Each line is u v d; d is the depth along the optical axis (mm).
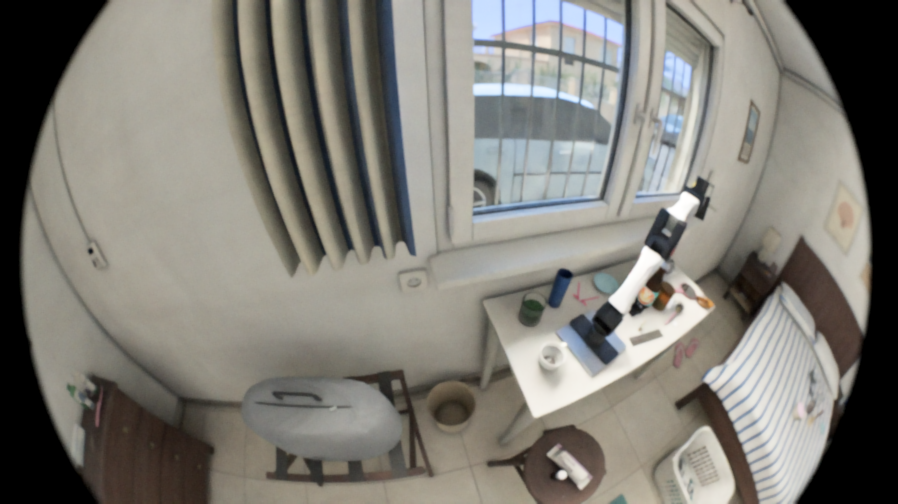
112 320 475
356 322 851
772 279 994
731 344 1204
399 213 548
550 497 567
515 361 713
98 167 195
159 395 800
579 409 1180
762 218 1171
